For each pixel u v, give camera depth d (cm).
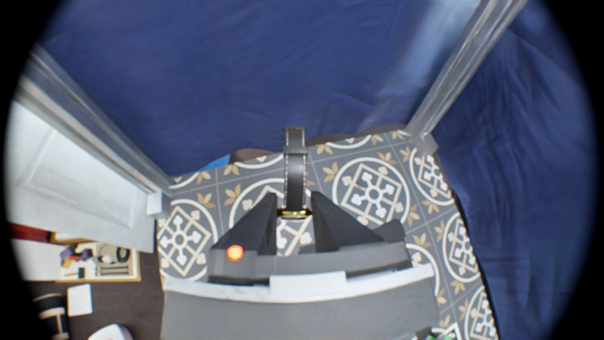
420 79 29.5
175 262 25.9
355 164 35.9
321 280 5.1
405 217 31.3
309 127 34.4
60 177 38.3
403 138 39.6
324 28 17.7
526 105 14.8
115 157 17.3
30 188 26.8
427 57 24.7
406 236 29.7
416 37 20.5
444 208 32.2
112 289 76.1
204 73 19.5
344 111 33.2
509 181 20.6
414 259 27.8
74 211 42.8
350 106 32.1
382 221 31.0
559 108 10.7
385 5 15.7
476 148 26.0
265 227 8.3
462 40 18.2
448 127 33.3
